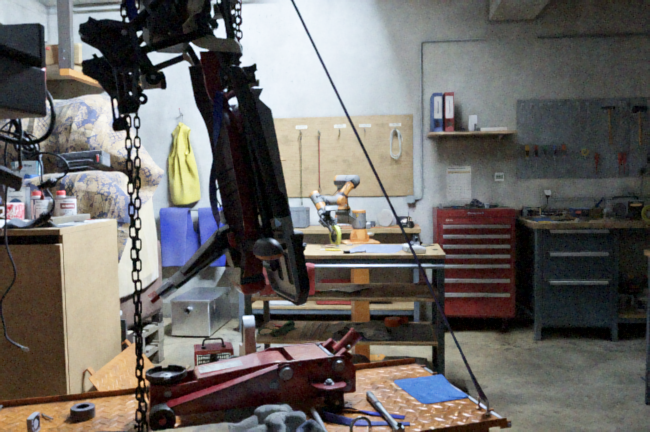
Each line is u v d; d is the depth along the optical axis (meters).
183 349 4.390
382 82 5.109
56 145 3.573
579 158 4.954
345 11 5.107
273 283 1.739
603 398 3.260
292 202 5.258
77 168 3.183
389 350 4.285
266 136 1.458
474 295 4.631
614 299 4.380
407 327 3.494
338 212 3.898
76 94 5.419
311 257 3.168
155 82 1.344
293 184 5.234
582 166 4.956
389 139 5.118
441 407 1.760
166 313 5.451
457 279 4.645
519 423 2.952
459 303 4.681
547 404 3.194
